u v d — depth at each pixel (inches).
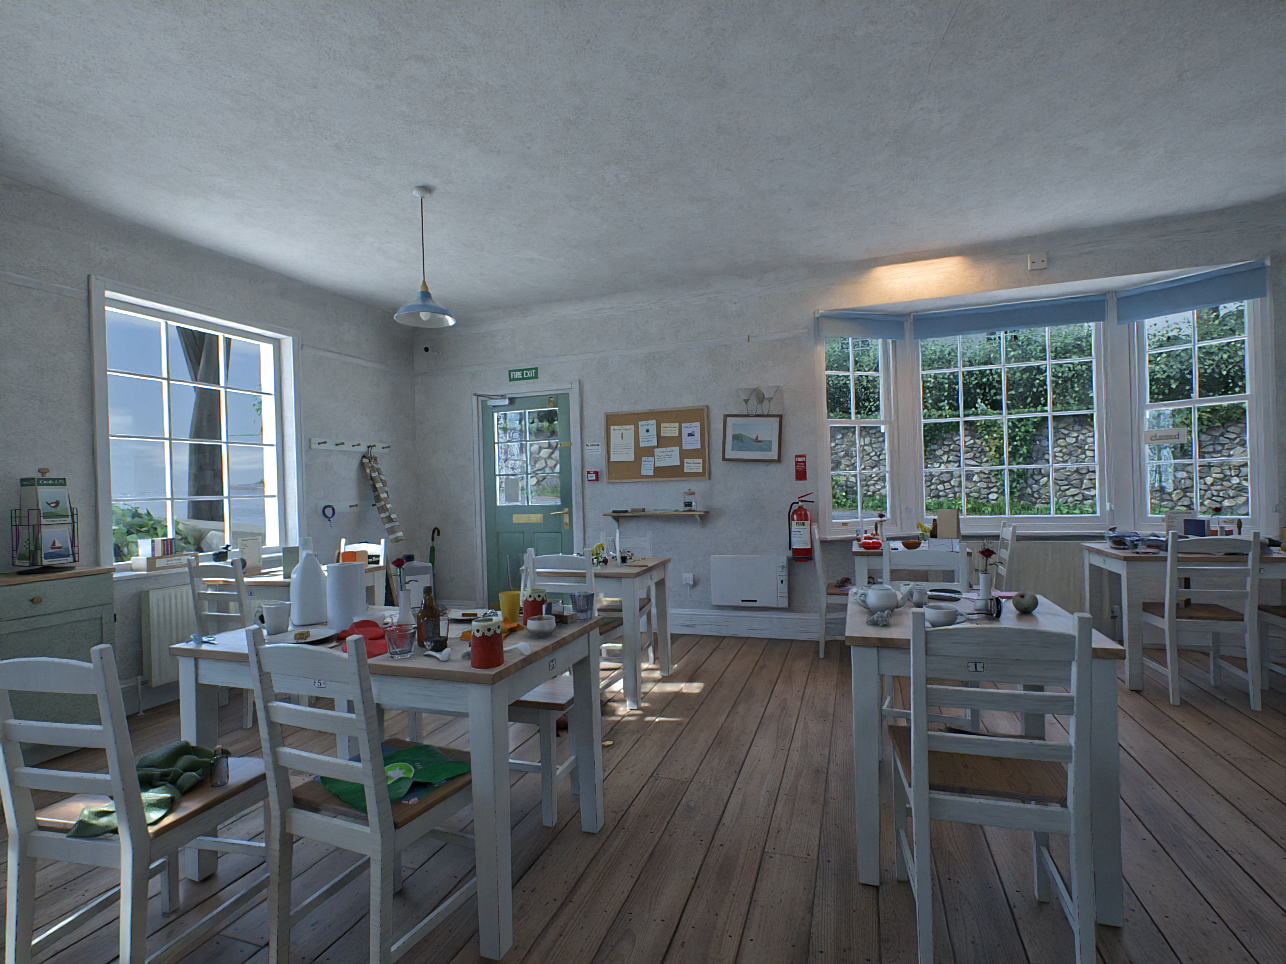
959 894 70.22
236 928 68.25
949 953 61.58
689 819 87.68
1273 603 150.49
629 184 127.24
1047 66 94.38
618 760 107.30
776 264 176.48
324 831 57.95
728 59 90.68
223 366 166.33
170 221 137.76
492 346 219.79
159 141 107.01
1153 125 111.36
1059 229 157.40
